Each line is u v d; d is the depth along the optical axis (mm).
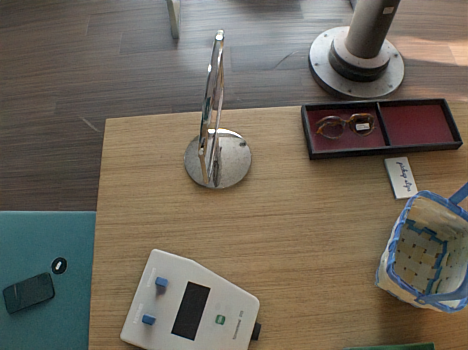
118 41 1966
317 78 1790
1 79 1888
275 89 1795
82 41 1979
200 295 614
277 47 1914
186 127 821
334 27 1976
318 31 1963
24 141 1707
